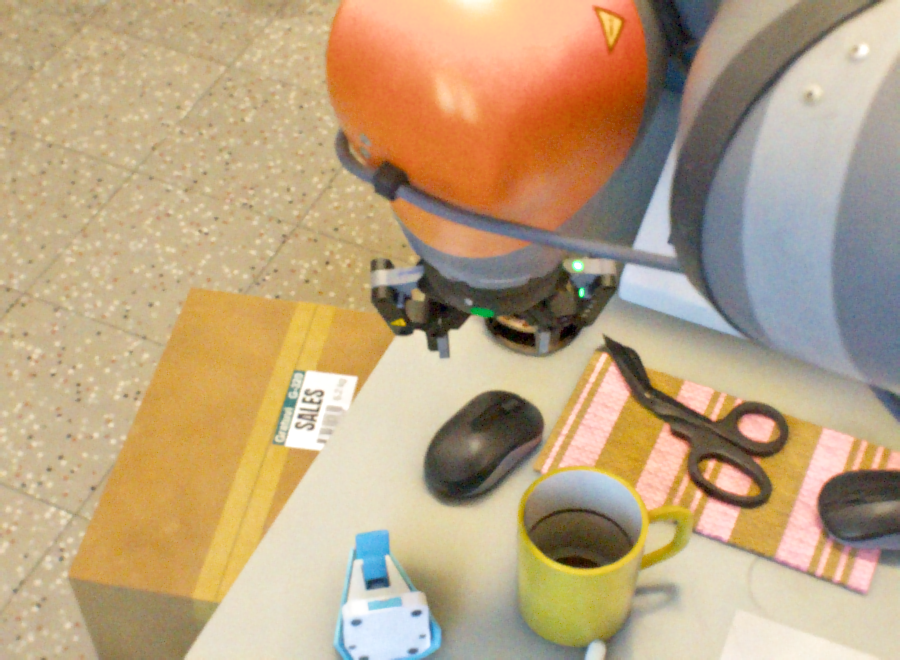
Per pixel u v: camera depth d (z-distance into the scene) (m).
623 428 1.065
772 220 0.445
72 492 1.933
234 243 2.243
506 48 0.530
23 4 2.654
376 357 1.695
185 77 2.513
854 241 0.425
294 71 2.523
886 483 0.991
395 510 1.024
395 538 1.008
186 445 1.610
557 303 0.845
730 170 0.454
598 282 0.795
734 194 0.454
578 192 0.596
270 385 1.667
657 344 1.126
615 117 0.570
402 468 1.048
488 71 0.529
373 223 2.271
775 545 0.997
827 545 0.997
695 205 0.467
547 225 0.617
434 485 1.038
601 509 0.955
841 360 0.463
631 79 0.572
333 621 0.965
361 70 0.550
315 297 2.167
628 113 0.578
